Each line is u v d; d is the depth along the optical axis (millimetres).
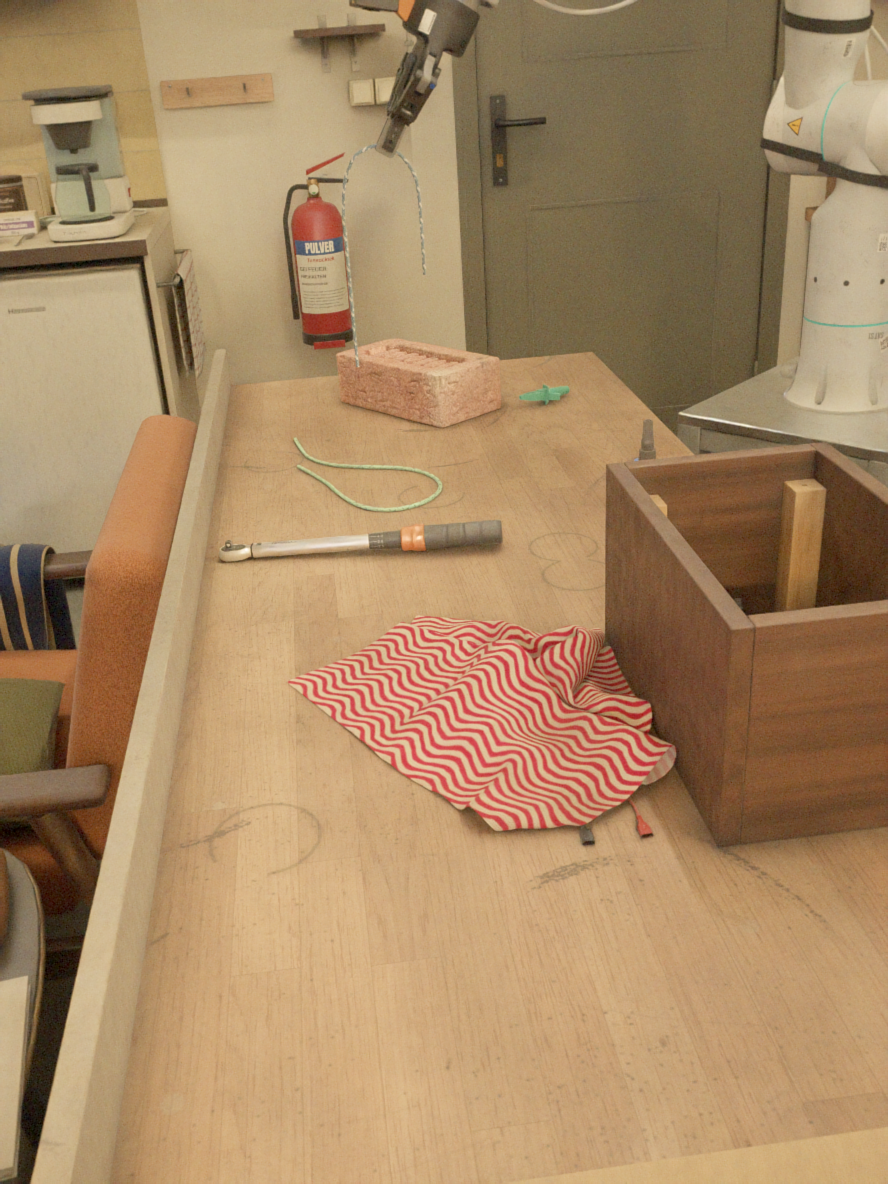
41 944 1131
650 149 3321
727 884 727
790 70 1512
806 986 648
